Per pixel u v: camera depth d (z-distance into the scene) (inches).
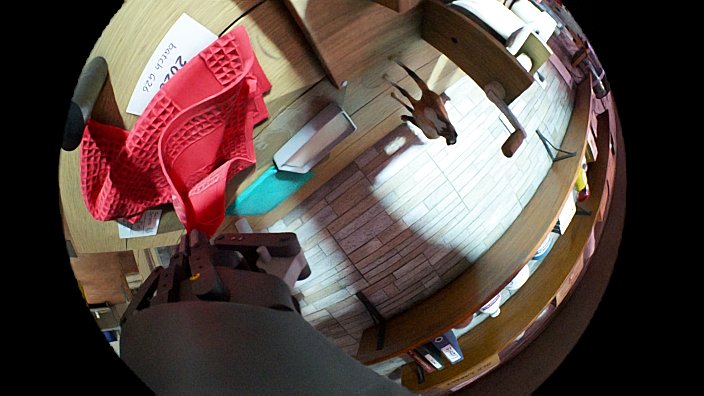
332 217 23.78
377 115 15.58
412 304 20.32
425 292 20.06
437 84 17.18
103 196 2.08
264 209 16.69
